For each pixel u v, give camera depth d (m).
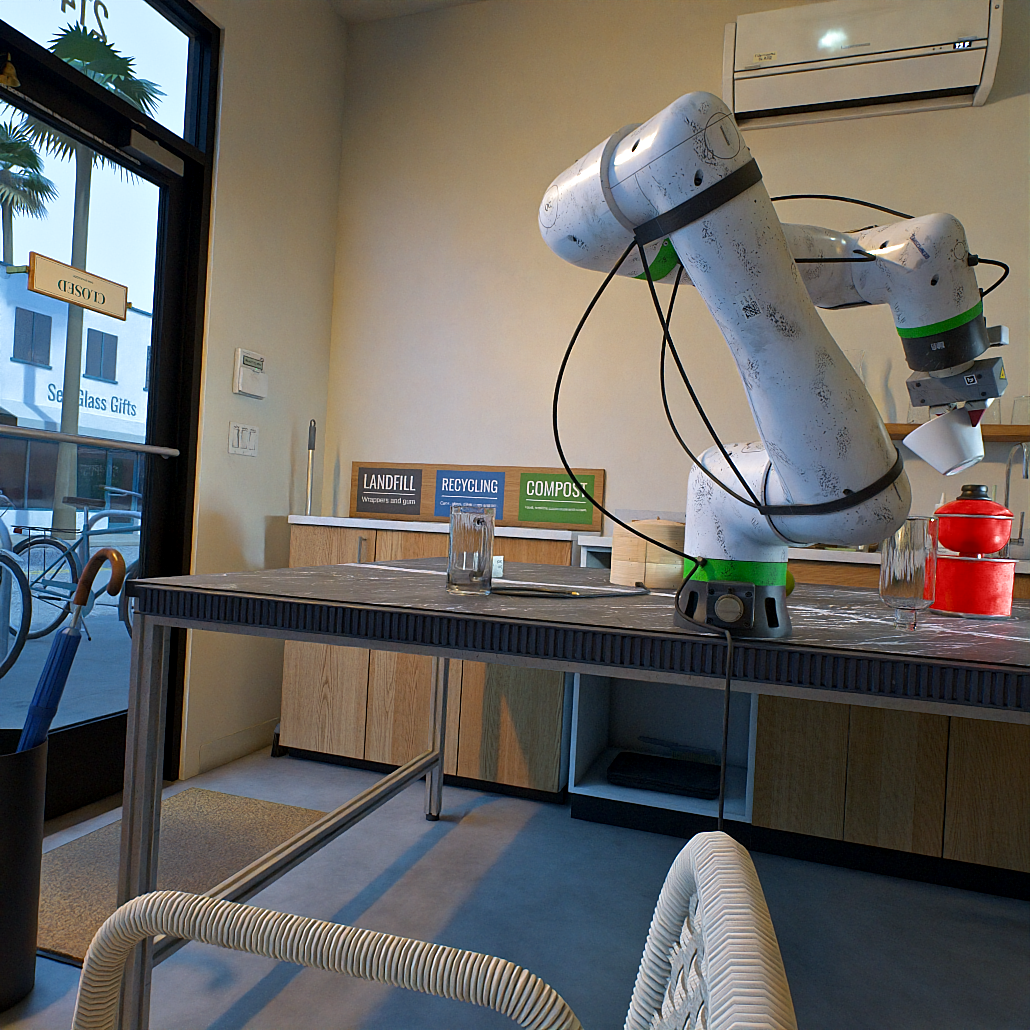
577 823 2.485
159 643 1.283
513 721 2.631
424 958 0.516
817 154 2.760
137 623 1.265
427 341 3.243
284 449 3.123
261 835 2.244
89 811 2.358
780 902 2.027
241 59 2.772
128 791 1.264
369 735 2.807
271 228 2.977
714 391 2.860
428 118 3.262
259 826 2.304
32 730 1.487
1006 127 2.571
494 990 0.498
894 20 2.491
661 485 2.916
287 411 3.129
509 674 2.639
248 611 1.158
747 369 0.832
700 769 2.652
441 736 2.441
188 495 2.662
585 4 3.050
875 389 2.684
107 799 2.460
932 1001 1.627
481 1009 1.519
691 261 0.796
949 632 1.156
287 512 3.163
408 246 3.281
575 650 1.006
